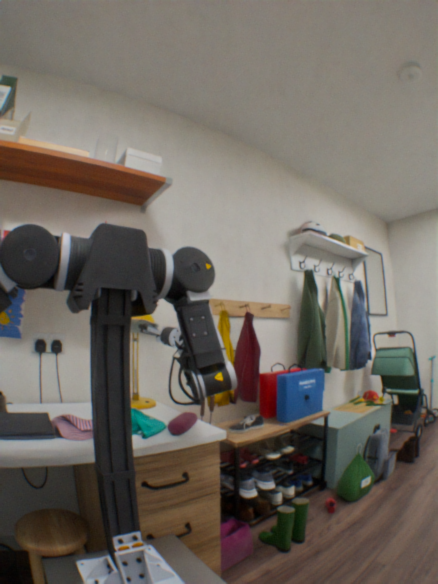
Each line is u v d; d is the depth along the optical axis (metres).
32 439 0.611
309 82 1.358
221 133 1.854
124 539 0.410
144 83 1.368
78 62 1.141
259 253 1.891
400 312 3.135
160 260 0.539
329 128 1.752
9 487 0.856
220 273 1.681
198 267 0.598
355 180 2.424
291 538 1.064
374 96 1.388
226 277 1.703
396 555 0.792
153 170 1.206
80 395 1.137
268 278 1.908
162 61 1.222
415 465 1.620
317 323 1.899
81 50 1.067
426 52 0.972
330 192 2.590
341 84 1.340
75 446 0.627
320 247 2.248
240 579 0.812
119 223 1.359
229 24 1.007
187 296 0.590
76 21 0.887
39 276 0.409
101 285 0.458
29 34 0.881
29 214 1.103
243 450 1.390
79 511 0.947
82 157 0.998
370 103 1.454
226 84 1.410
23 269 0.394
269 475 1.300
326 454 1.580
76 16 0.860
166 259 0.544
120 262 0.483
